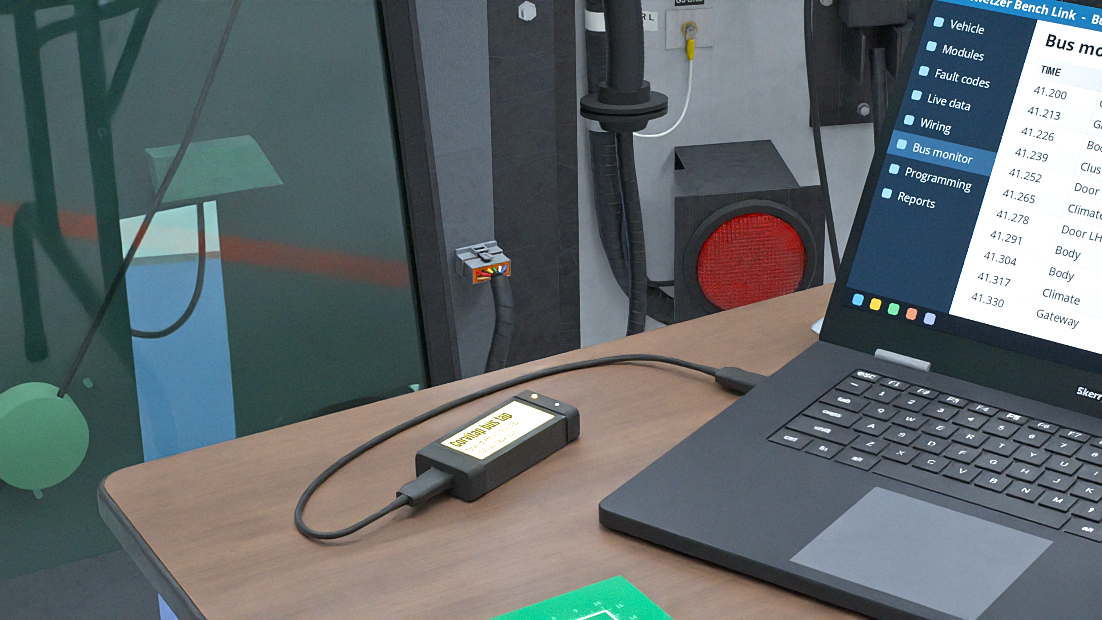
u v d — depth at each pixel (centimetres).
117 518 135.8
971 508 131.7
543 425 139.9
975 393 143.5
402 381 211.5
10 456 194.0
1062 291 142.8
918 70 149.8
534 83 206.1
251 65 193.8
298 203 200.4
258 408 206.0
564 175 217.1
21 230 190.4
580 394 147.3
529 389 148.0
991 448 137.6
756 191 242.2
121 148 191.6
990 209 145.9
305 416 208.9
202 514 135.5
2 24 183.5
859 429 139.9
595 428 143.4
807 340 153.1
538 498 136.3
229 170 194.2
